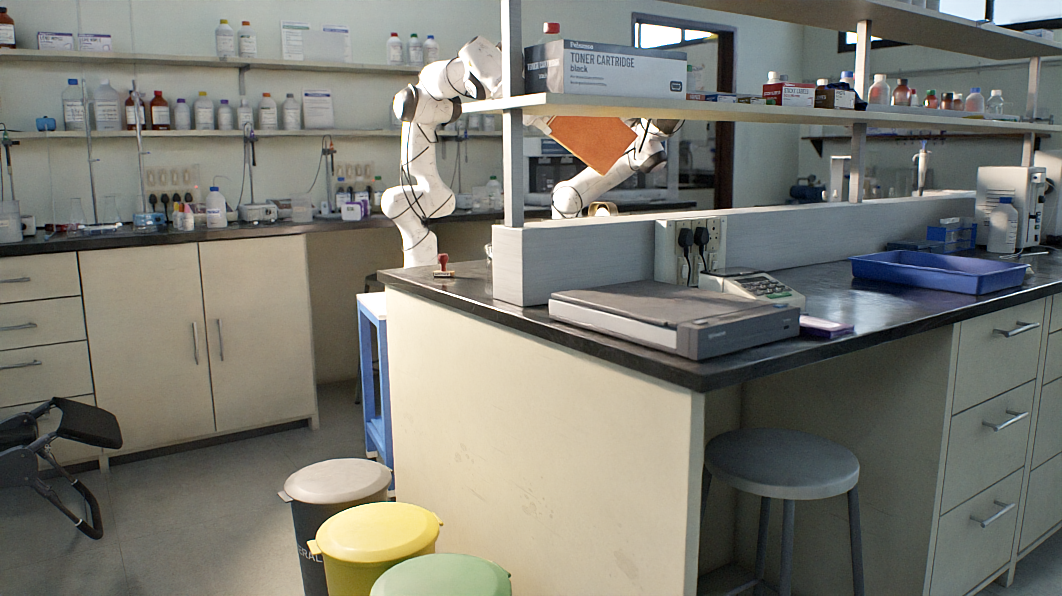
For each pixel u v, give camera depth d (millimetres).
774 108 1695
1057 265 1987
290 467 2778
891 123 2179
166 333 2748
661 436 1129
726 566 2075
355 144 3754
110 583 1988
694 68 6600
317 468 1901
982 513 1737
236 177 3449
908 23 2145
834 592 1816
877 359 1657
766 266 1915
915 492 1609
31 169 2971
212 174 3386
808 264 2018
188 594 1946
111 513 2397
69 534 2252
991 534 1791
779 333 1198
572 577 1380
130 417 2715
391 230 3915
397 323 1950
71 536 2240
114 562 2097
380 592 1357
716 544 2050
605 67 1413
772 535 1968
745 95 1859
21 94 2910
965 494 1661
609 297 1321
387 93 3811
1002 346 1657
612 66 1422
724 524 2056
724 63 5286
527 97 1383
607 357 1203
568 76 1365
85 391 2615
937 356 1537
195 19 3243
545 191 4110
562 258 1534
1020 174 2246
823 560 1836
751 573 2036
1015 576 1968
